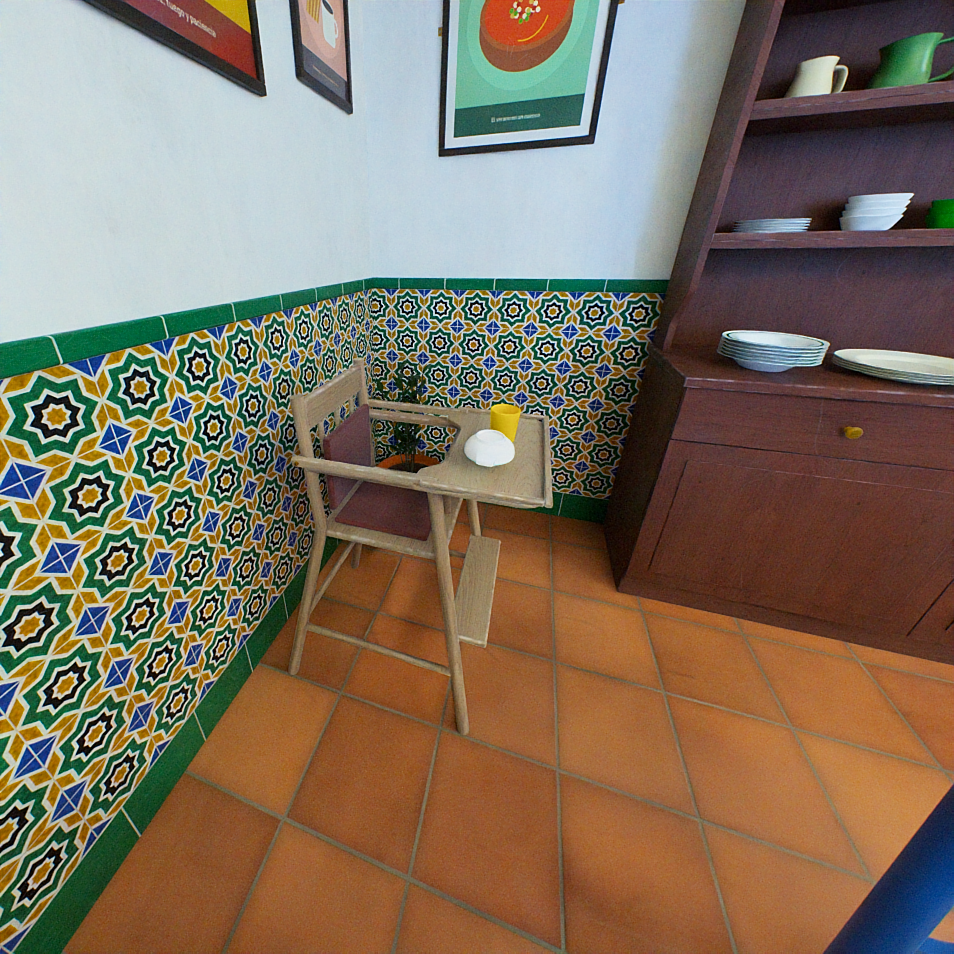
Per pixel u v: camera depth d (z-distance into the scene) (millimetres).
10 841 626
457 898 788
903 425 986
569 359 1593
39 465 596
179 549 878
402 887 802
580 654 1256
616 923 756
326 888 802
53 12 549
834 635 1284
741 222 1162
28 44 528
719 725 1065
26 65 529
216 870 828
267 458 1149
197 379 864
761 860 831
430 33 1316
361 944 737
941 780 950
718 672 1197
